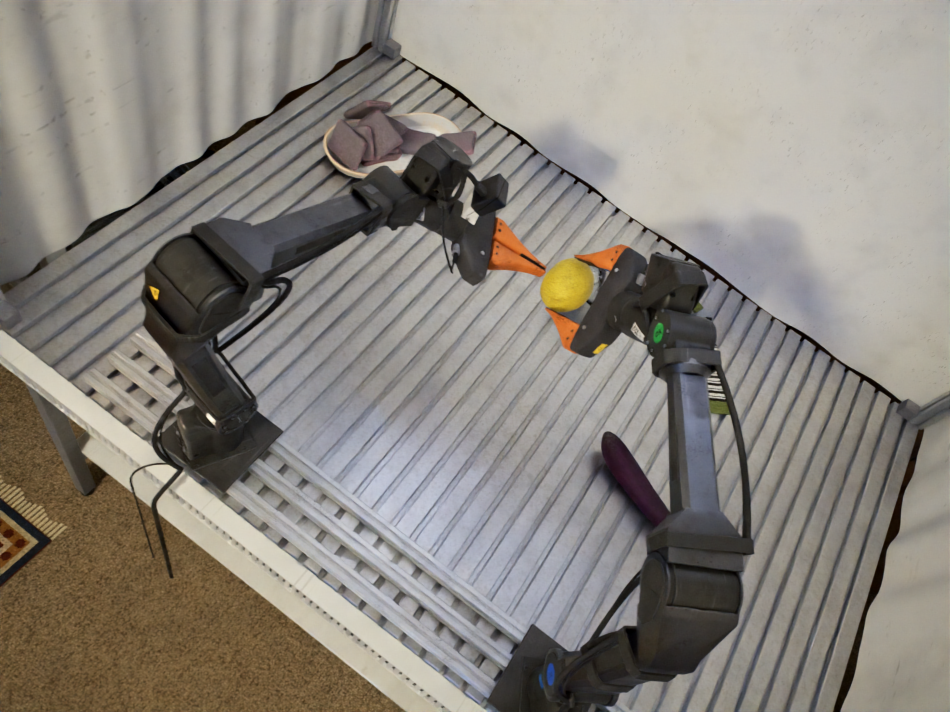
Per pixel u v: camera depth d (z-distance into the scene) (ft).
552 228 5.049
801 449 4.684
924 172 4.062
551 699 3.059
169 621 5.614
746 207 4.814
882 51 3.822
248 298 2.490
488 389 4.284
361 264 4.477
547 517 3.988
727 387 2.617
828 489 4.587
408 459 3.937
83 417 3.604
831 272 4.750
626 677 2.650
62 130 3.507
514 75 5.088
